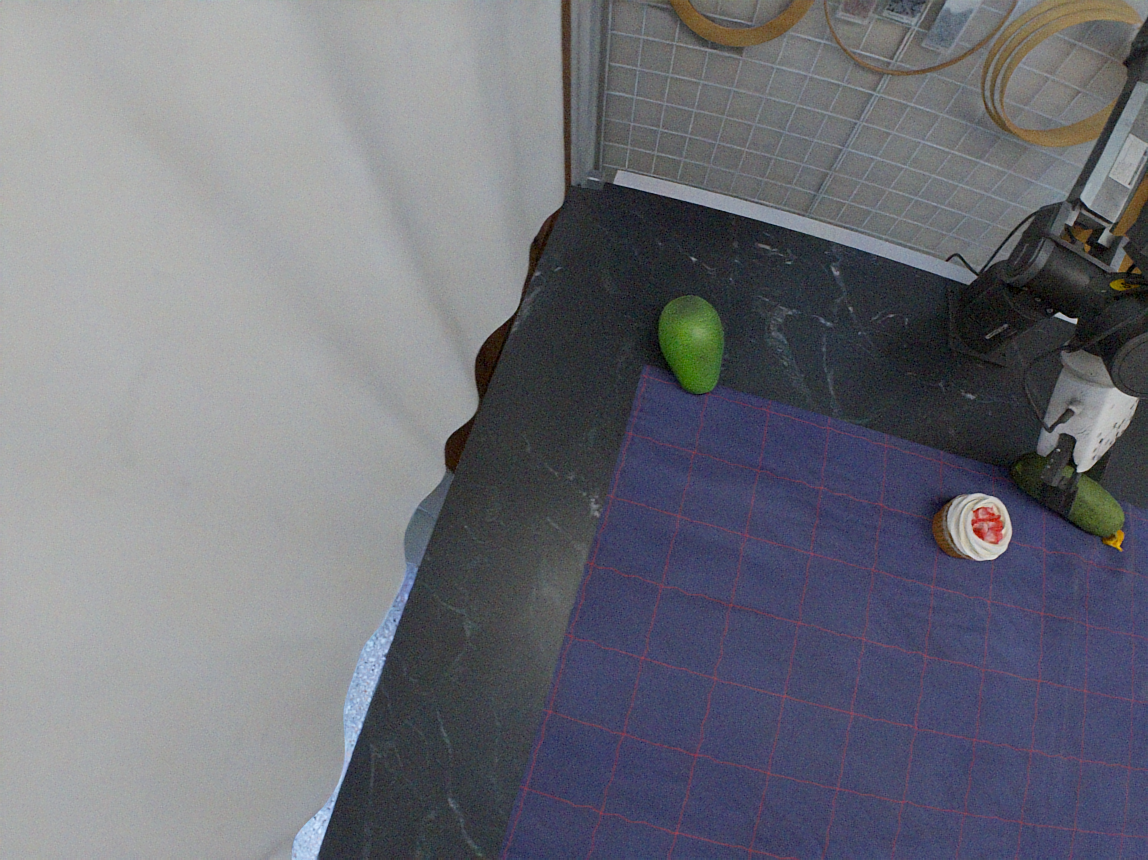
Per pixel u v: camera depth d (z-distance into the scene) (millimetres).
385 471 366
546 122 464
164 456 170
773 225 583
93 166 109
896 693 402
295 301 209
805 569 442
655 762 387
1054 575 431
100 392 140
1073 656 404
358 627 378
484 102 312
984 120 903
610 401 502
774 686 407
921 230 1208
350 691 1022
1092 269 385
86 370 133
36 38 83
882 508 461
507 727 398
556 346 523
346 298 257
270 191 182
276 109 162
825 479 472
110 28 103
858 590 435
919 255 576
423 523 812
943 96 894
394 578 416
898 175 1103
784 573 441
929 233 1222
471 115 304
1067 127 800
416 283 301
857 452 482
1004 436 488
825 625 425
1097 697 390
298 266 213
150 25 114
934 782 374
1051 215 394
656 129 1189
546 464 479
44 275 112
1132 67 346
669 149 1256
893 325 535
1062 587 422
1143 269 279
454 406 449
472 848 363
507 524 459
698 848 362
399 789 379
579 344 524
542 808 375
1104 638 410
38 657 125
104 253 124
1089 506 419
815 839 362
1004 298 455
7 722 121
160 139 126
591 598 435
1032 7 655
